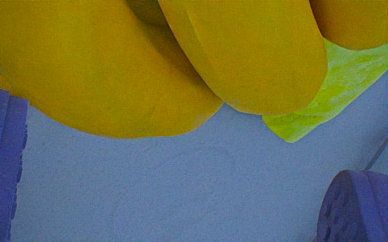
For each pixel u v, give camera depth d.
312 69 0.254
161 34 0.275
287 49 0.234
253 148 0.447
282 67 0.239
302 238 0.546
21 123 0.156
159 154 0.410
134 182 0.415
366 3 0.249
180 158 0.421
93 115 0.248
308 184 0.502
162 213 0.446
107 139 0.383
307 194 0.510
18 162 0.148
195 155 0.426
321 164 0.494
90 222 0.419
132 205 0.427
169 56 0.269
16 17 0.219
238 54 0.231
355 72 0.379
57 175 0.383
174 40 0.281
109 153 0.391
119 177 0.407
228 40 0.227
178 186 0.436
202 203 0.458
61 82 0.234
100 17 0.226
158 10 0.318
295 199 0.507
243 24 0.221
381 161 0.519
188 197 0.448
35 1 0.215
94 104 0.243
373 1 0.247
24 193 0.380
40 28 0.220
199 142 0.420
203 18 0.221
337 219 0.173
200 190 0.449
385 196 0.168
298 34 0.235
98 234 0.429
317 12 0.275
